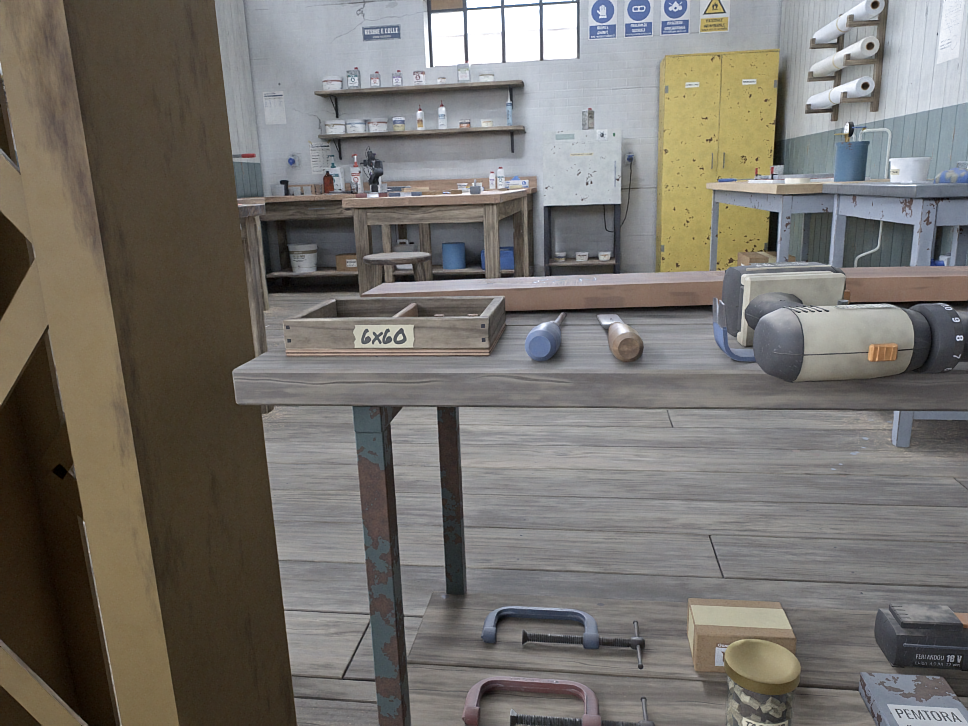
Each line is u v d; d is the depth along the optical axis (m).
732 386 0.664
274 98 6.952
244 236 2.936
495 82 6.406
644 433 2.738
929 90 3.498
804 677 0.984
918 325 0.600
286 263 7.236
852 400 0.652
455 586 1.209
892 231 3.923
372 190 6.441
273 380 0.725
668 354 0.728
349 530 2.045
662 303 0.945
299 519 2.125
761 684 0.810
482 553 1.892
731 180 5.180
